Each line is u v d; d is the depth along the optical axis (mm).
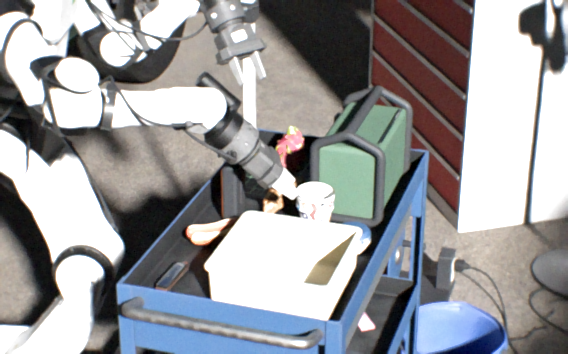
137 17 5403
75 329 2741
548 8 3827
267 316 2046
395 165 2521
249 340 1983
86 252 2652
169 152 4706
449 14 3982
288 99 5224
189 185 4435
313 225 2252
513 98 3936
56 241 2663
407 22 4371
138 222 4164
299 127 4939
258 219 2285
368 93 2574
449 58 4024
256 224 2291
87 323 2712
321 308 2056
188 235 2327
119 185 4433
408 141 2593
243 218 2263
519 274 3846
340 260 2263
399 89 4535
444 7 4017
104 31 2656
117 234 2761
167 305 2105
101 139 4819
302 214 2364
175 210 4249
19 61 2124
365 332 2683
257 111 5097
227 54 2601
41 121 2145
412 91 4377
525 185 4101
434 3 4099
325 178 2410
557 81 3955
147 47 2684
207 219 2451
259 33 6042
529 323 3582
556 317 3613
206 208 2497
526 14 3814
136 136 4848
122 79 5324
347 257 2128
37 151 2608
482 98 3903
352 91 5313
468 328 3191
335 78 5461
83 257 2637
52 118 2134
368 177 2378
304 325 2029
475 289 3760
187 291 2191
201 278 2234
